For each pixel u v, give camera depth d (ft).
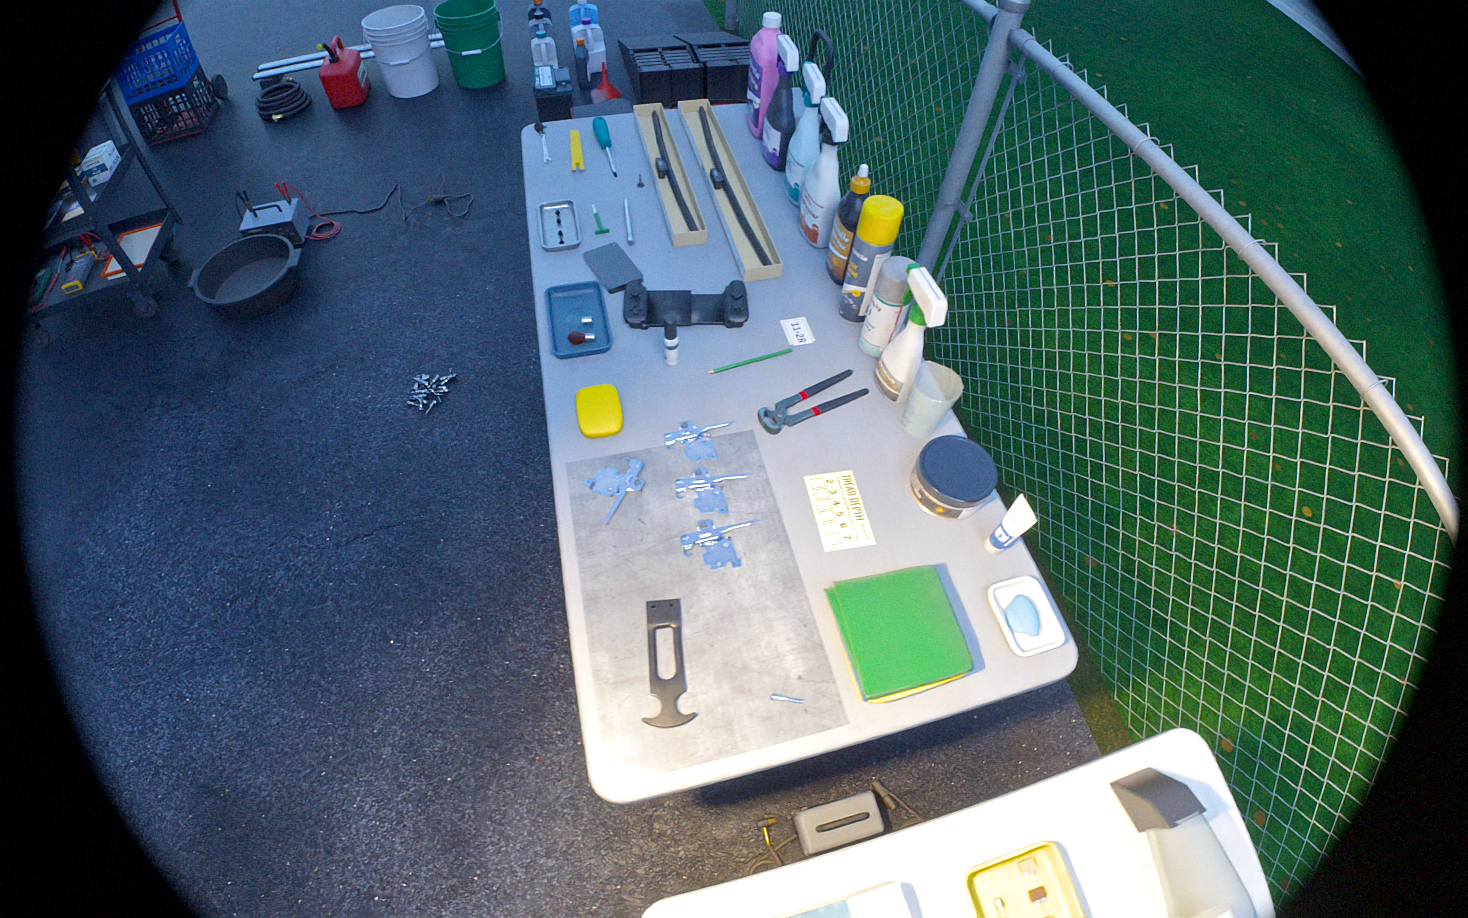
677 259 4.012
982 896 2.120
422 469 5.808
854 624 2.569
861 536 2.954
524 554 5.384
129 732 4.234
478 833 4.155
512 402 6.301
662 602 2.684
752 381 3.465
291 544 5.296
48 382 6.161
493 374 6.495
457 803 4.256
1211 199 3.220
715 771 2.356
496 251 7.596
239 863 3.842
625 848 4.170
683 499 3.016
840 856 2.205
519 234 7.797
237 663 4.671
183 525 5.315
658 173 4.486
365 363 6.503
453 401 6.273
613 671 2.546
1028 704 4.853
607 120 4.953
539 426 6.151
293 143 8.951
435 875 3.975
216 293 6.998
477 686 4.738
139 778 4.044
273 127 9.238
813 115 3.947
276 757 4.305
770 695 2.514
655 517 2.954
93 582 4.907
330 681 4.666
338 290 7.117
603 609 2.691
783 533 2.939
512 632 4.996
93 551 5.076
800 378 3.494
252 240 7.135
